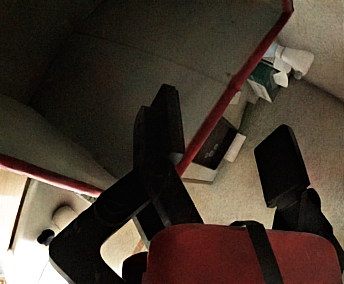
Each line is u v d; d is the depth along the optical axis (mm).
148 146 112
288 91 905
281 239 101
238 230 96
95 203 94
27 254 1212
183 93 251
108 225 95
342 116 791
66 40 352
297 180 132
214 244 89
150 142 113
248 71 223
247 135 1011
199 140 237
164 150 110
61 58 343
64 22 323
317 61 638
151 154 104
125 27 301
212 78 240
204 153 885
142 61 279
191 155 239
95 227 93
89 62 318
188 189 1160
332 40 462
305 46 597
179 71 256
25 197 1083
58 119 326
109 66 299
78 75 324
